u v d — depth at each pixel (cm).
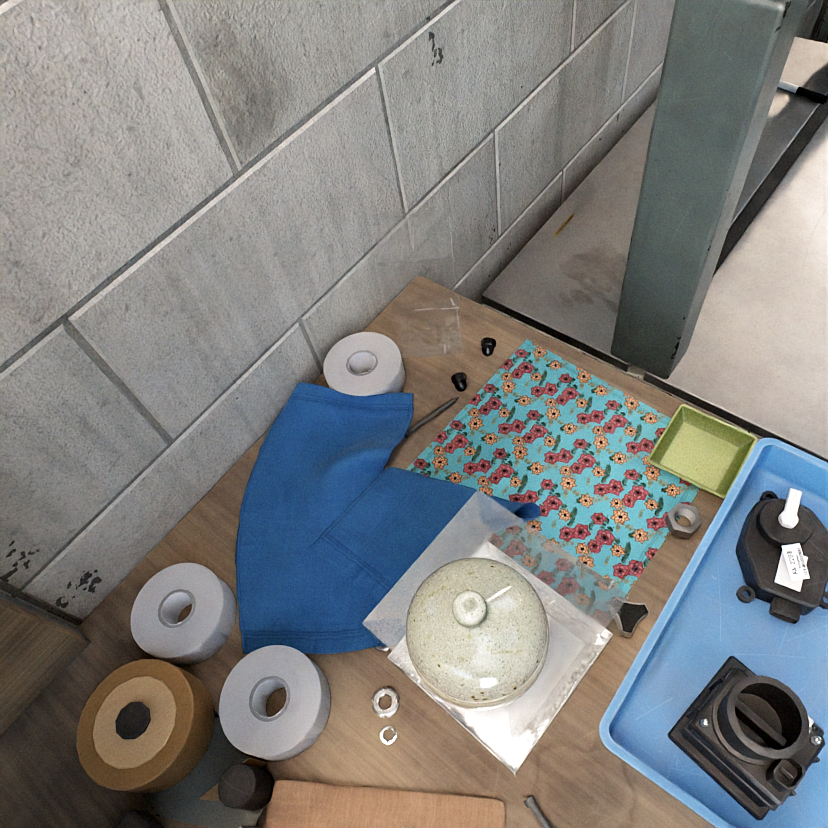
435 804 58.0
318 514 73.8
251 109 58.3
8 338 50.5
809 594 60.6
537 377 81.0
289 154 64.1
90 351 57.2
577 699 61.5
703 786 56.3
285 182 65.4
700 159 64.4
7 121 43.5
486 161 93.9
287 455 79.3
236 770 56.8
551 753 59.4
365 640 65.7
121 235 54.0
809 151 113.3
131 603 72.0
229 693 61.9
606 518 70.4
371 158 73.9
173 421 68.7
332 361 81.5
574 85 104.2
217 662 67.5
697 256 73.1
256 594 70.5
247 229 64.4
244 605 70.1
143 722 59.5
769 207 107.6
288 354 78.7
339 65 63.9
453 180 89.4
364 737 62.0
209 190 58.8
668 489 71.2
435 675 42.7
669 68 59.7
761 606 63.4
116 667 68.5
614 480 72.6
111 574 72.3
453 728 61.5
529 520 67.7
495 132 92.6
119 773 58.1
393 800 58.5
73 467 61.2
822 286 97.9
